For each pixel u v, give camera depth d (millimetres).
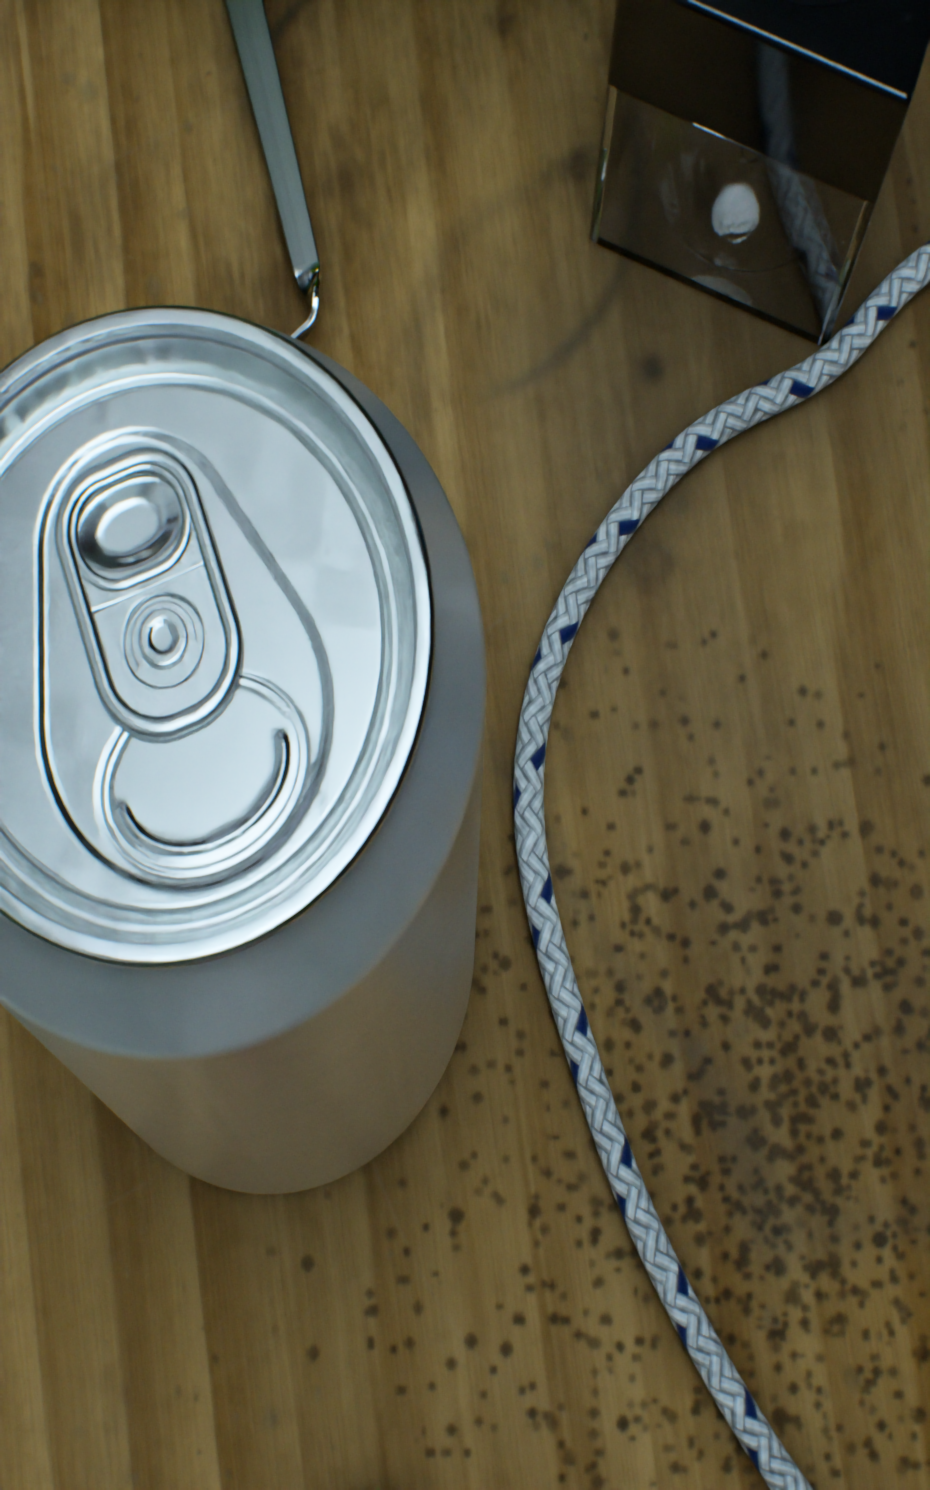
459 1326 370
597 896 384
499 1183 375
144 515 236
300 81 412
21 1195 374
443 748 235
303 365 233
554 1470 366
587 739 389
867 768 389
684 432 394
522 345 403
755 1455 362
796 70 333
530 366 402
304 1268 372
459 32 414
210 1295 371
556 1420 368
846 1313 371
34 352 233
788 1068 378
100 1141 375
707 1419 368
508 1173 375
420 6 415
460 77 412
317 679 232
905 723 390
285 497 235
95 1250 372
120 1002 230
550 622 388
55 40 413
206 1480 365
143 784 230
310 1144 316
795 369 396
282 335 248
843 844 386
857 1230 374
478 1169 375
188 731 231
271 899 229
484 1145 376
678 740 389
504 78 412
